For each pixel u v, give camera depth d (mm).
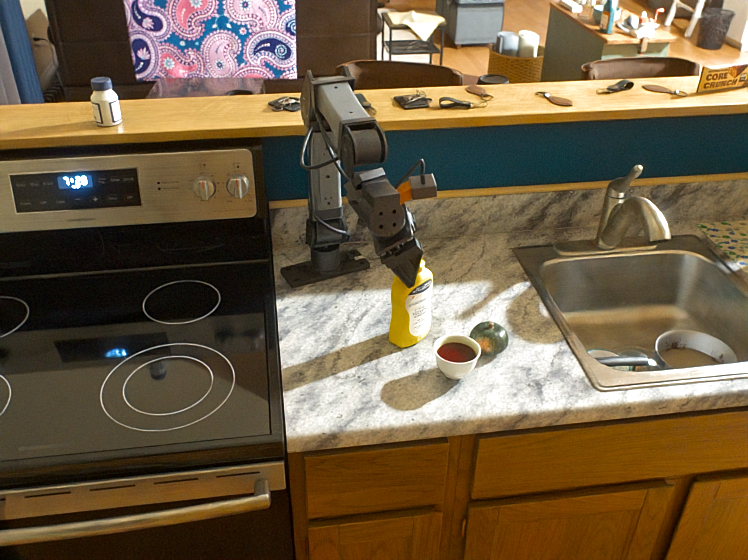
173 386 1294
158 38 4408
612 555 1533
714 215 1839
